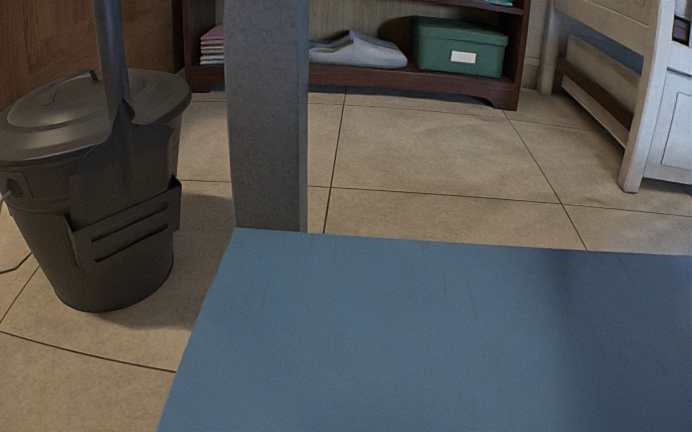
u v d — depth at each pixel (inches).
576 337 9.54
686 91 30.11
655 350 8.97
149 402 18.19
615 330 9.64
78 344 20.40
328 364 9.03
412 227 29.93
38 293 23.06
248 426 7.73
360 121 44.31
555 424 7.65
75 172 16.89
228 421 7.78
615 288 10.92
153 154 18.27
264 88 10.78
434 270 11.53
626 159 34.63
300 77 10.83
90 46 35.42
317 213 30.93
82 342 20.55
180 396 8.14
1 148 16.19
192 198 32.06
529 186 35.14
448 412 8.07
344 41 52.87
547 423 7.70
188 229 28.99
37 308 22.07
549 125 46.94
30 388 17.60
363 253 12.03
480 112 48.36
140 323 22.07
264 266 11.47
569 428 7.53
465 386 8.57
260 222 12.72
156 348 20.82
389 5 53.49
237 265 11.46
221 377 8.61
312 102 48.35
